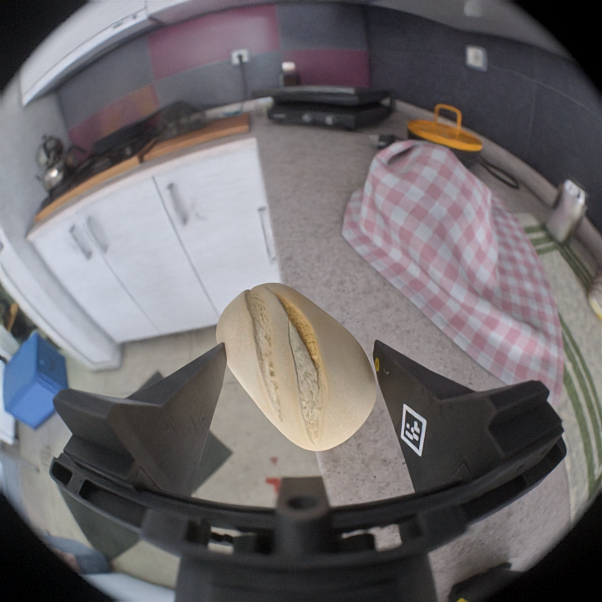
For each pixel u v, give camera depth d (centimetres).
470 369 17.6
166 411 6.8
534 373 15.4
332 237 29.6
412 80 66.6
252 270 101.3
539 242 26.4
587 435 8.8
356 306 23.0
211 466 85.4
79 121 72.3
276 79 91.1
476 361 18.0
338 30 72.4
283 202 35.7
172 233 80.6
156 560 48.5
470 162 35.9
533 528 5.8
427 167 21.1
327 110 59.0
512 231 28.0
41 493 49.4
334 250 28.1
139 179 61.2
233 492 78.3
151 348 125.6
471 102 46.3
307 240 29.6
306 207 34.3
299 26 69.5
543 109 24.1
